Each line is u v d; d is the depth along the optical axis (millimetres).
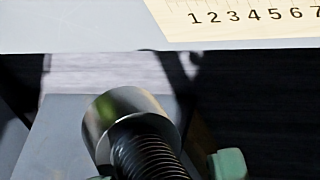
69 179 1982
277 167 2143
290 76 1801
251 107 1950
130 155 260
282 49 1732
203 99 1986
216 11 383
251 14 377
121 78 2022
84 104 2114
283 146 2049
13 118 2142
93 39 443
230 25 389
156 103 280
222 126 2061
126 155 262
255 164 2166
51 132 2102
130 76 2002
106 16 422
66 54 2010
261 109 1943
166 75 1950
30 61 2090
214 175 238
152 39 426
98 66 2010
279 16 372
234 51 1790
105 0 411
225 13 383
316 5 359
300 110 1897
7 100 2164
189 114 1950
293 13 367
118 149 266
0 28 463
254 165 2172
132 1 405
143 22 417
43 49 467
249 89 1891
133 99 276
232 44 409
